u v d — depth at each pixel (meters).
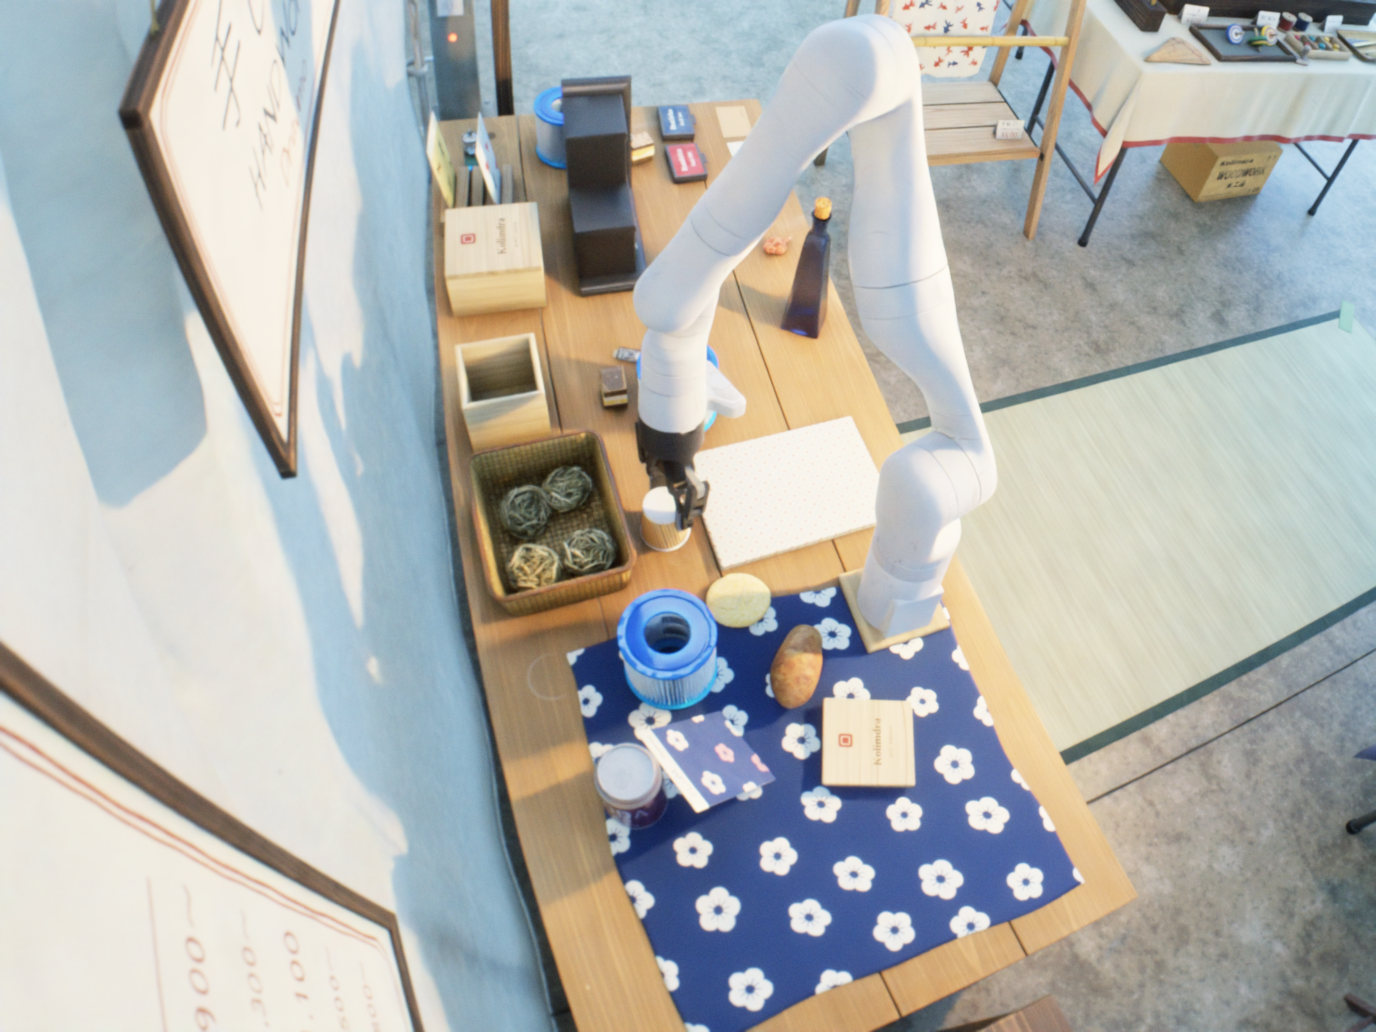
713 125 1.630
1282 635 2.145
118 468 0.407
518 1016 0.922
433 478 1.557
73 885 0.144
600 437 1.050
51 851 0.140
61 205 0.352
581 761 0.840
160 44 0.321
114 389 0.399
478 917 0.897
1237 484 2.446
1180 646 2.033
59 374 0.365
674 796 0.855
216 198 0.404
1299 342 2.961
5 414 0.246
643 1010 0.691
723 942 0.768
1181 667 1.995
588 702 0.886
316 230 0.922
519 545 0.972
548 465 1.038
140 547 0.424
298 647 0.644
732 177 0.819
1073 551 2.121
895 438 1.305
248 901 0.244
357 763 0.697
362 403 1.074
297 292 0.555
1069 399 2.455
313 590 0.705
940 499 0.889
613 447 1.121
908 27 2.291
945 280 0.872
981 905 0.891
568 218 1.353
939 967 0.828
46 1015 0.111
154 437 0.428
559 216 1.348
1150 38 2.567
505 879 1.150
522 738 0.829
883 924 0.841
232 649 0.493
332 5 0.764
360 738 0.737
